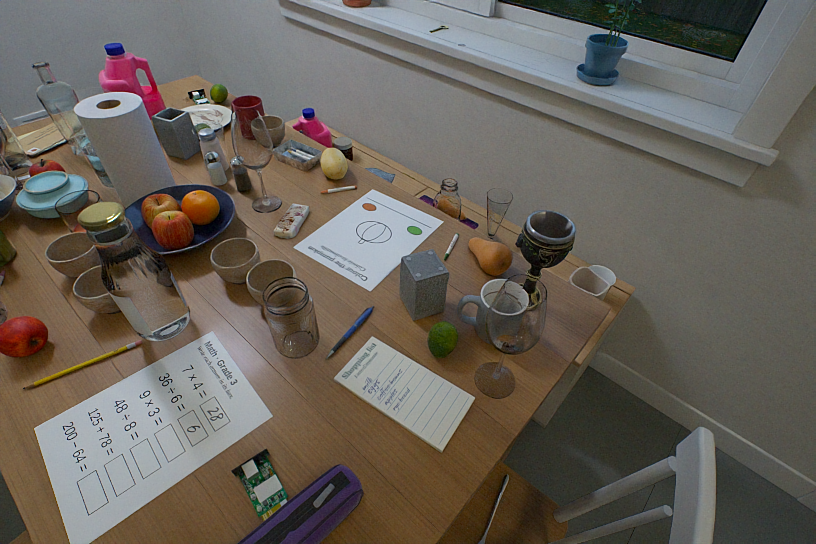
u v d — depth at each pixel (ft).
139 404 2.198
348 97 5.839
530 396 2.320
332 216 3.336
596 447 4.639
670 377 4.658
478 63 4.120
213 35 7.378
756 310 3.682
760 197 3.234
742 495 4.344
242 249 2.864
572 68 3.945
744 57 3.338
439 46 4.314
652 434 4.765
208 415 2.172
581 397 5.053
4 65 6.297
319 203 3.446
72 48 6.787
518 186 4.702
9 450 2.015
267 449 2.068
